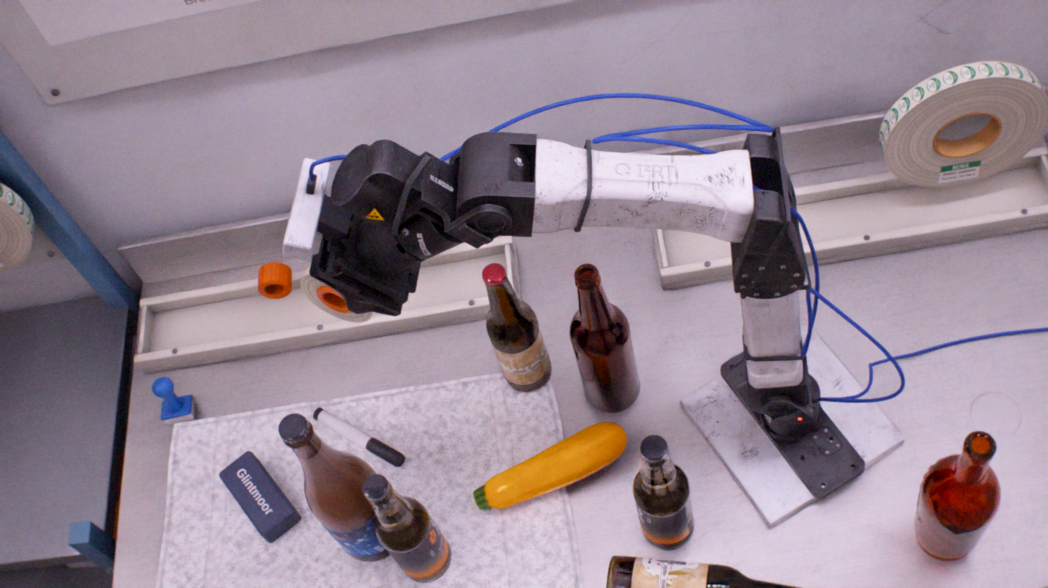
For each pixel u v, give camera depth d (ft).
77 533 4.642
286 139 4.770
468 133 4.842
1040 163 4.805
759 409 4.116
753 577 4.172
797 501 4.243
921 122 4.335
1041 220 4.686
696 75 4.666
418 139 4.846
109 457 4.965
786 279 3.321
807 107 4.887
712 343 4.711
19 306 5.603
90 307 5.425
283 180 4.988
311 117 4.674
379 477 3.818
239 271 5.306
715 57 4.588
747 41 4.527
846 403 4.416
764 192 3.123
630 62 4.572
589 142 3.197
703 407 4.508
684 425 4.539
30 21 4.030
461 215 3.161
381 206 3.174
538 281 5.009
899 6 4.429
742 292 3.385
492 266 4.134
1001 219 4.660
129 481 4.809
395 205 3.187
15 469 5.010
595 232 5.096
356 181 3.150
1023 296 4.587
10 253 4.769
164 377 4.796
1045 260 4.655
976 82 4.168
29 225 4.649
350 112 4.671
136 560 4.607
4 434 5.119
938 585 4.040
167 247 5.136
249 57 4.291
